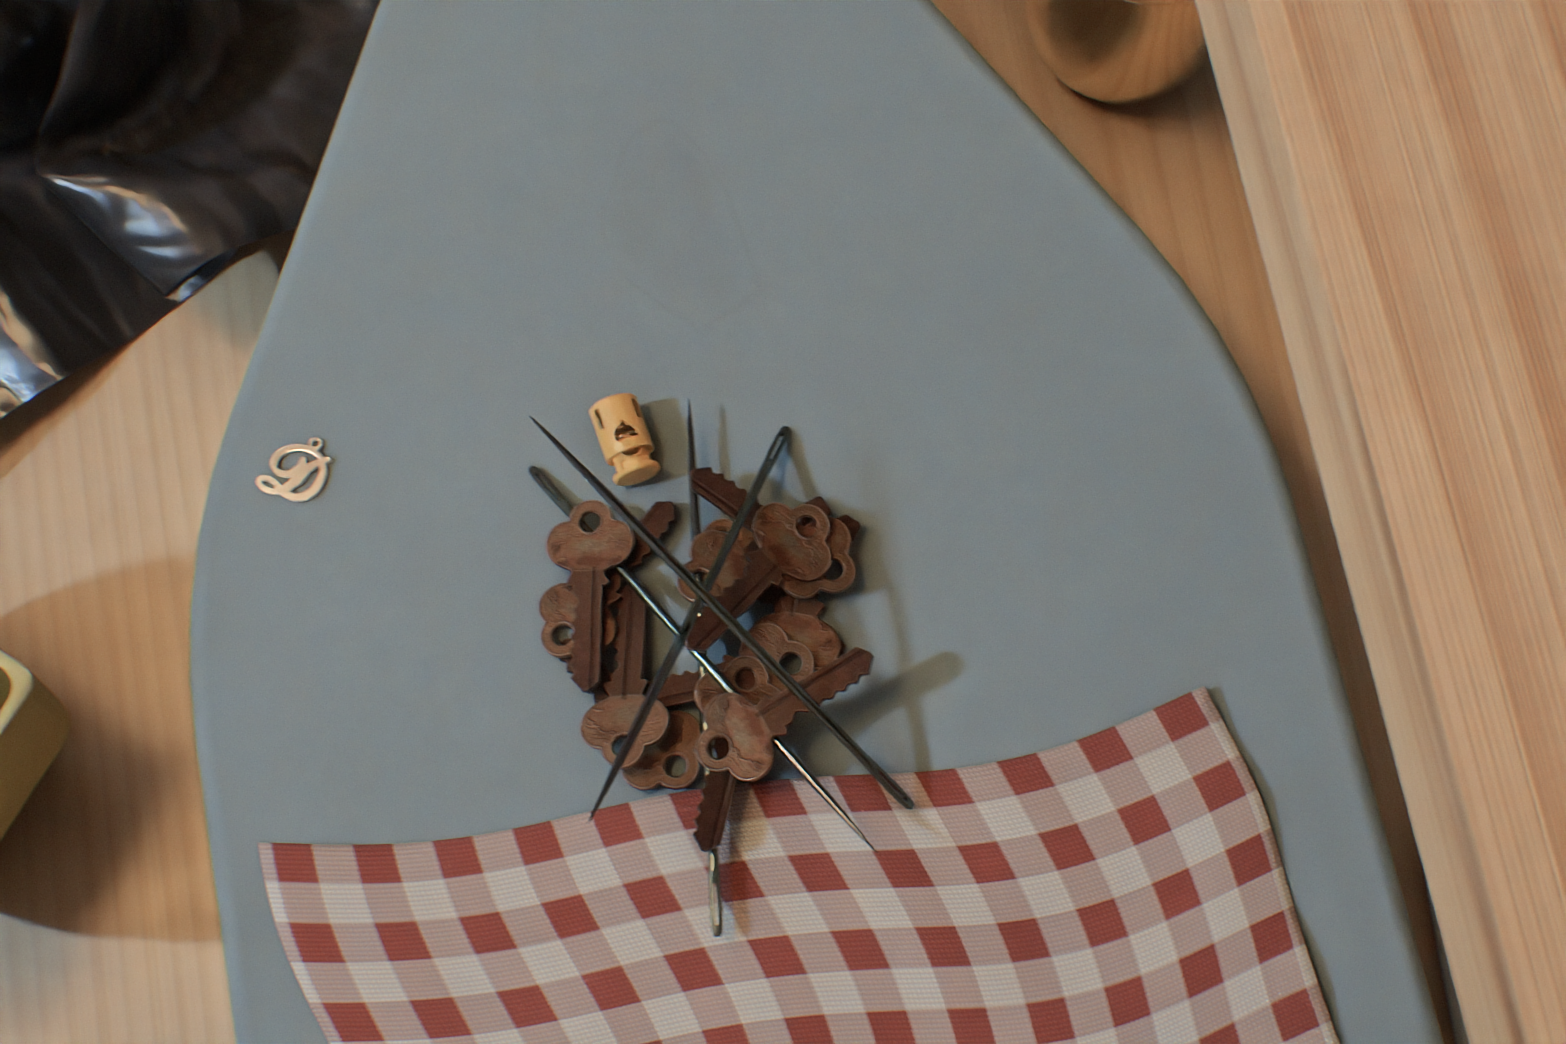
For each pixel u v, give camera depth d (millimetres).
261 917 605
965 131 668
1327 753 618
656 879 607
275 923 605
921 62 674
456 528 635
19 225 739
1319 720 621
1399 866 694
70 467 727
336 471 639
